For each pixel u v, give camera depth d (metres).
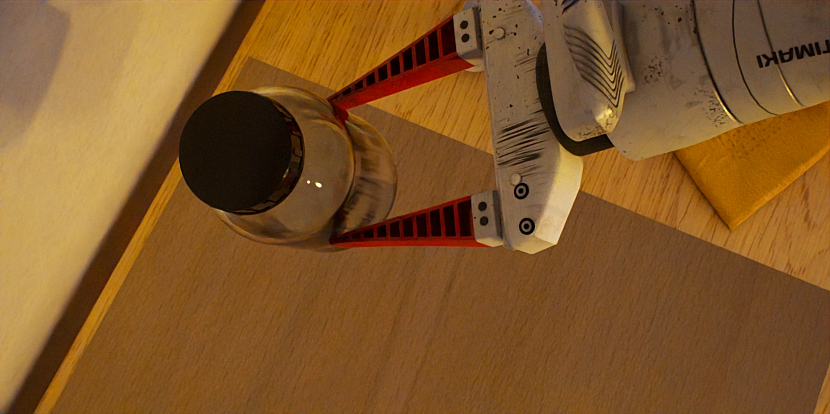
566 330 0.799
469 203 0.534
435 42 0.571
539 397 0.783
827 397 0.781
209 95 0.927
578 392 0.784
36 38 0.634
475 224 0.524
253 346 0.797
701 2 0.451
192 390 0.787
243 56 0.880
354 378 0.789
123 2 0.717
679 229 0.826
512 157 0.514
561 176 0.503
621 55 0.459
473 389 0.785
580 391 0.784
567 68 0.435
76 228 0.784
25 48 0.627
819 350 0.793
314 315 0.805
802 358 0.791
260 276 0.816
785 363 0.790
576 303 0.806
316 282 0.814
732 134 0.849
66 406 0.783
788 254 0.819
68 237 0.777
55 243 0.762
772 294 0.808
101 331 0.802
